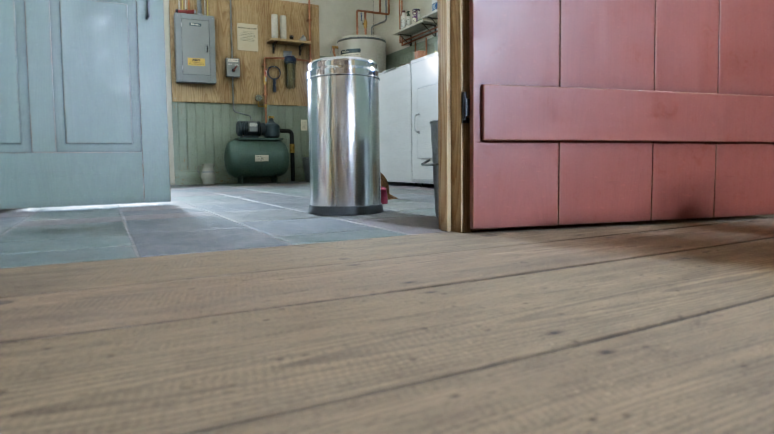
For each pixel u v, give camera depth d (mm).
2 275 850
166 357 477
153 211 2091
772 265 851
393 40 5694
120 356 479
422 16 4727
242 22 5387
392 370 445
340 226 1494
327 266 905
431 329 552
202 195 3211
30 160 2167
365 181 1825
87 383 418
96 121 2285
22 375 433
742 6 1443
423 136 3787
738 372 419
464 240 1188
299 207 2193
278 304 662
